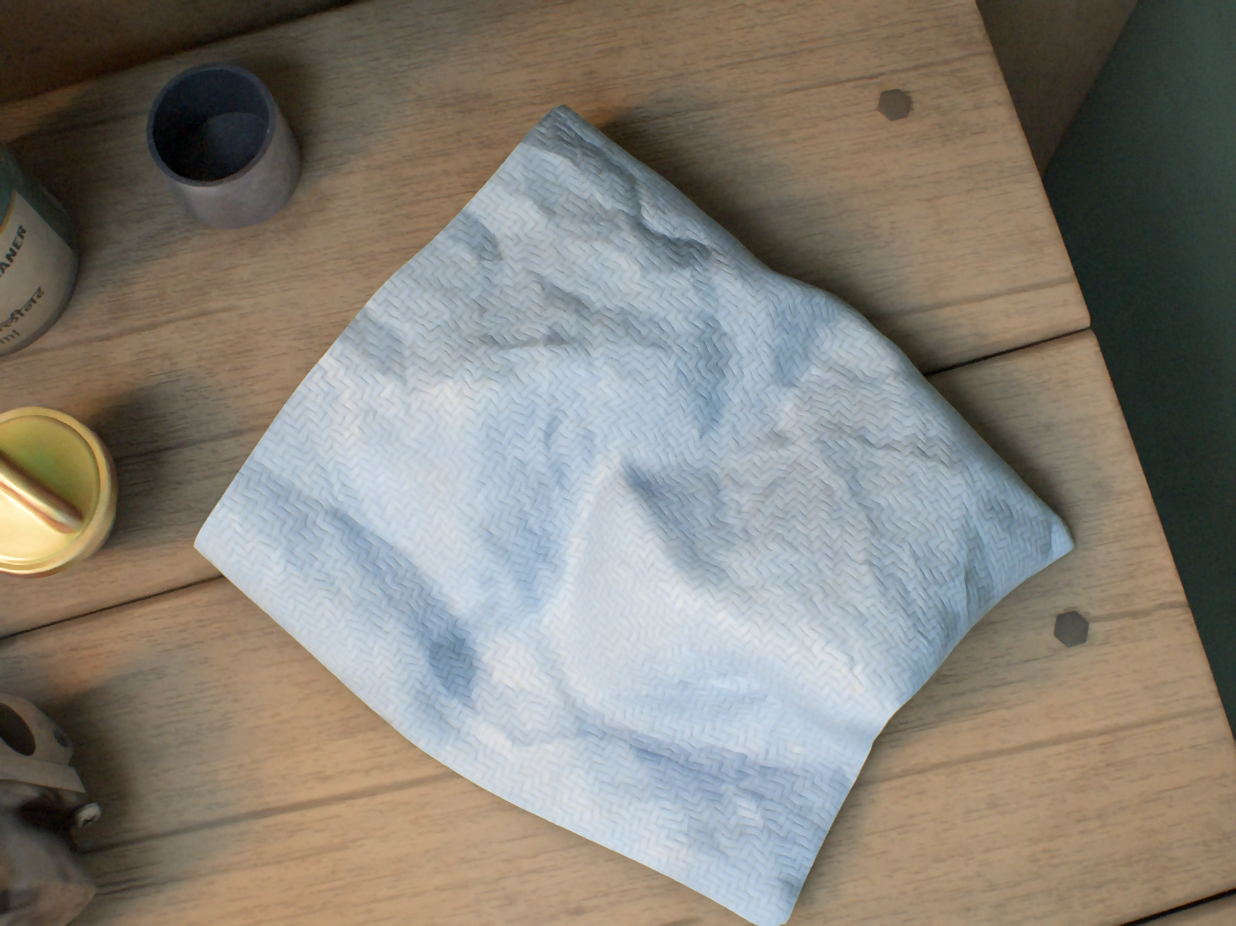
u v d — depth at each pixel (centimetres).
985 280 57.5
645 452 53.0
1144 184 88.2
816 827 52.6
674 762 53.6
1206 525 92.8
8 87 61.1
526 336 51.8
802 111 58.9
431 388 51.7
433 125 59.0
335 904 53.7
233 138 58.7
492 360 51.5
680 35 59.6
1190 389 89.8
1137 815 53.8
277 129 55.6
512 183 54.0
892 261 57.7
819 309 54.8
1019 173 58.3
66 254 57.0
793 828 52.4
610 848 53.1
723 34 59.6
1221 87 75.9
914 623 49.7
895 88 59.0
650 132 58.8
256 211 57.5
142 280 58.1
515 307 52.4
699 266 53.0
